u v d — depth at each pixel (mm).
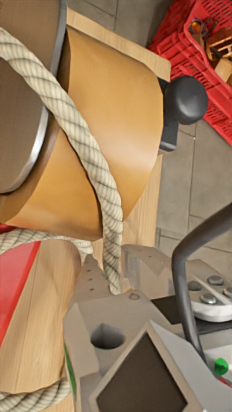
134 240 382
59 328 333
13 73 238
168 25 1567
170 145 324
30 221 208
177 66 1507
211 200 1652
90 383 139
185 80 296
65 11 198
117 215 198
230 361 150
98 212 207
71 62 186
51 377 324
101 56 201
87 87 187
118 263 224
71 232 223
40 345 323
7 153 216
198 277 178
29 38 227
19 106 216
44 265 333
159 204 1510
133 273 226
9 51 174
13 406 222
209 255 1605
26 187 197
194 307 163
